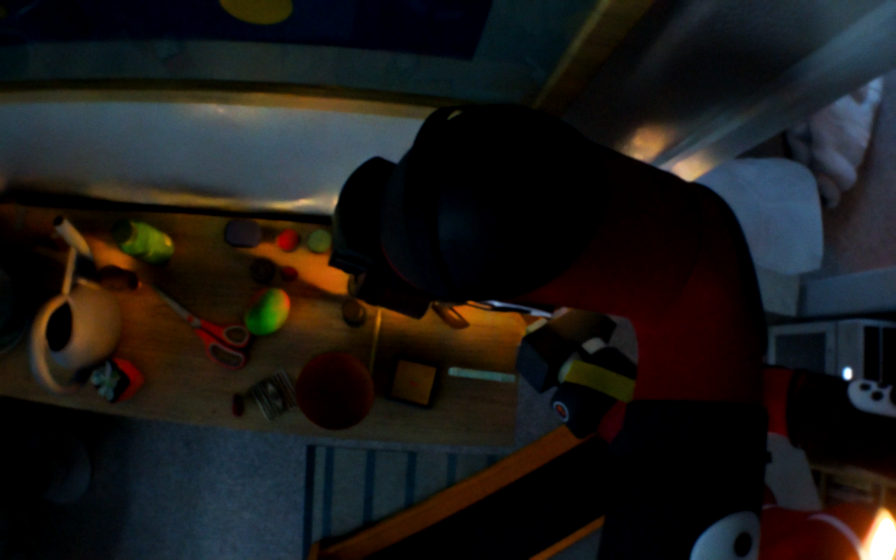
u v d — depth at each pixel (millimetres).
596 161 214
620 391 503
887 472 371
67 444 1403
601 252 220
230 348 781
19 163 598
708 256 235
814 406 441
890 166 2042
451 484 1585
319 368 786
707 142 426
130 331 770
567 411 520
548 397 1666
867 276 1480
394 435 810
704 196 250
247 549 1477
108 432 1457
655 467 234
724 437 223
